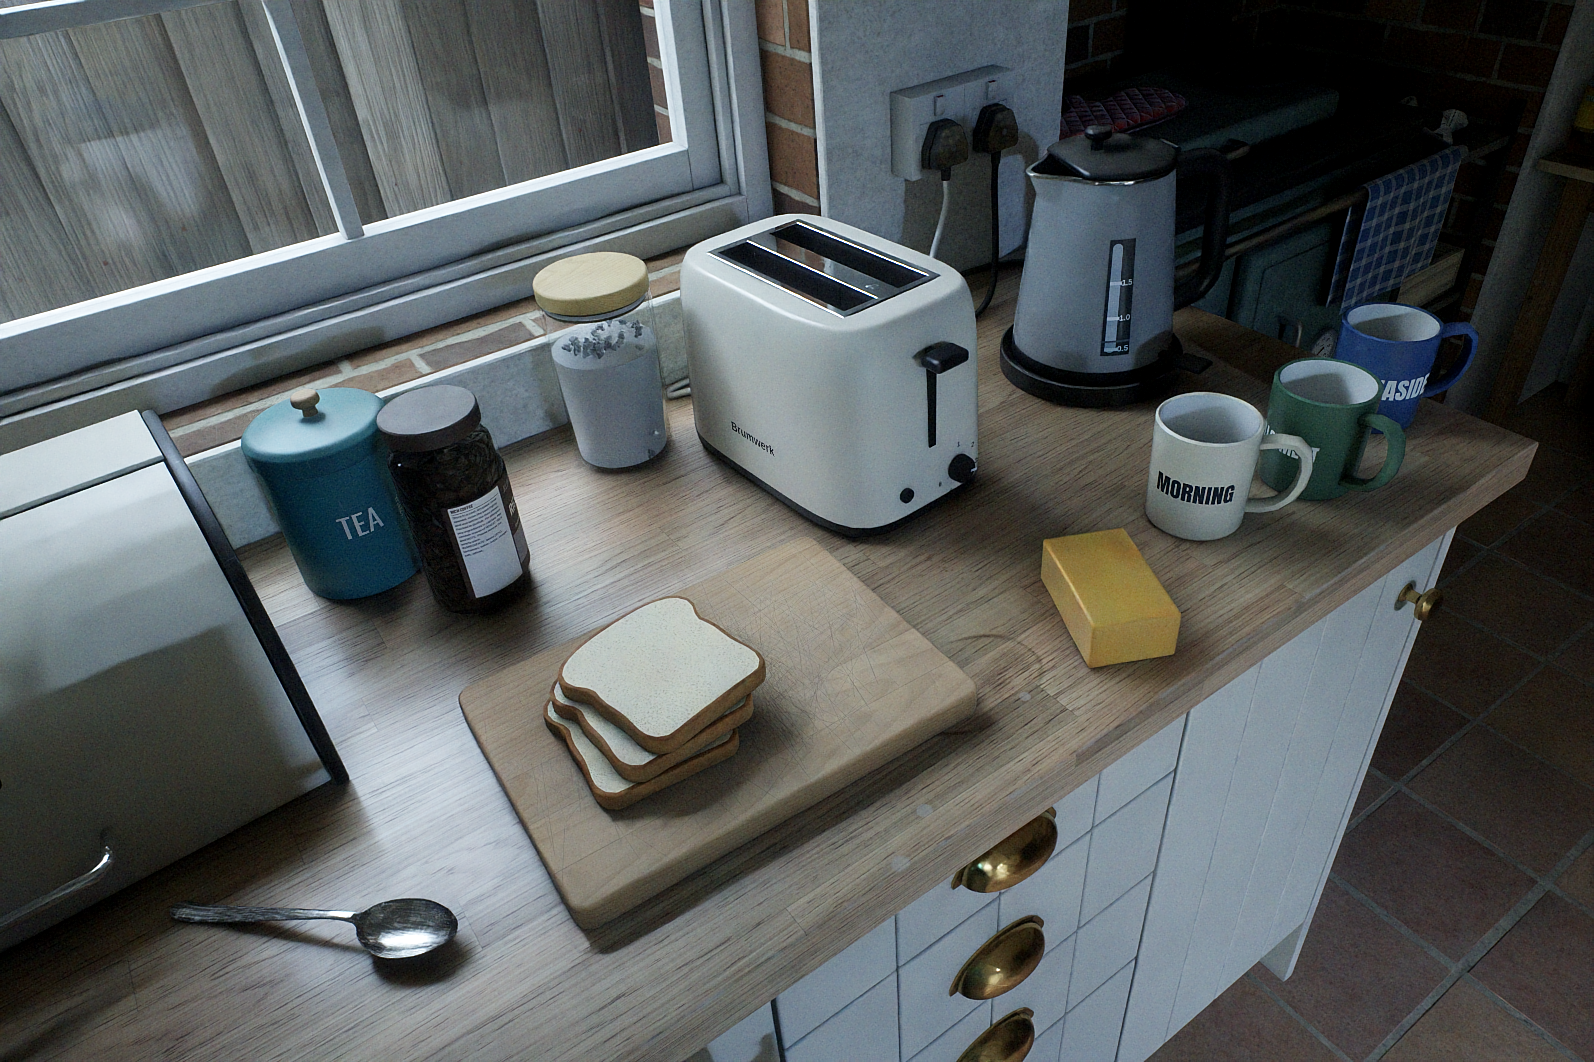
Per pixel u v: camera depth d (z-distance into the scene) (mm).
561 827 659
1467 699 1904
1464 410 2461
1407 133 1813
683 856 637
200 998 608
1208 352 1118
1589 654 1969
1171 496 857
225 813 685
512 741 718
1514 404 2331
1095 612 754
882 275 908
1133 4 2106
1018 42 1206
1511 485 960
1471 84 2107
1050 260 1005
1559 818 1697
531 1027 581
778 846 663
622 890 621
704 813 660
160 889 669
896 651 762
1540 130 2040
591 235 1151
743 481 986
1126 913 1015
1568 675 1934
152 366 965
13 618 639
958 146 1145
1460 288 2240
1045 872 863
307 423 827
